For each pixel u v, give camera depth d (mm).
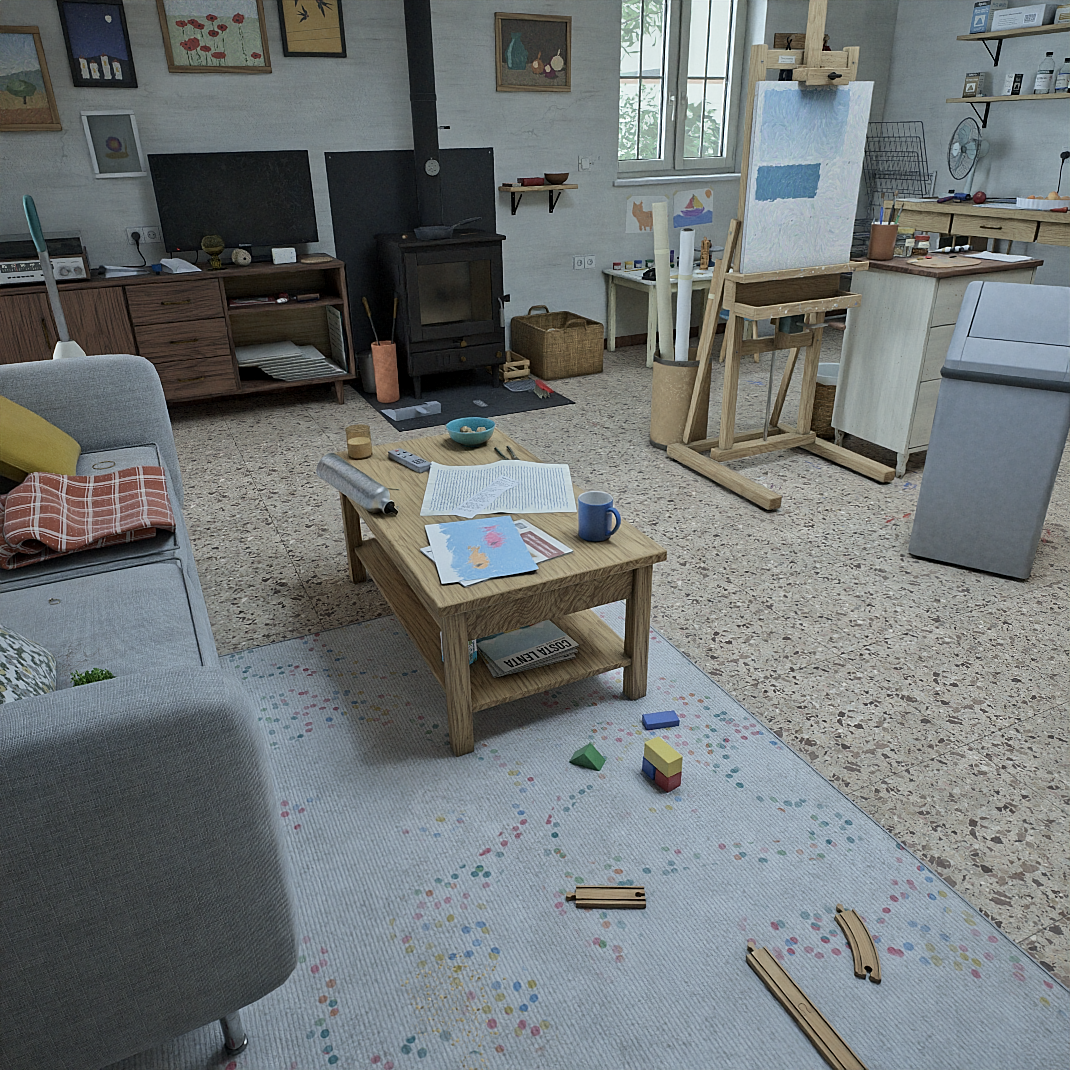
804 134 2896
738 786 1793
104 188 3908
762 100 2777
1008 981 1375
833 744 1917
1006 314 2417
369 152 4338
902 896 1530
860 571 2654
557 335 4655
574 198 4916
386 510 2077
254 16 3887
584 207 4964
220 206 4035
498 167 4656
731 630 2358
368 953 1445
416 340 4266
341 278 4123
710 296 3509
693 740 1930
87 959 1035
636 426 3987
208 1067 1273
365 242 4500
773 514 3055
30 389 2424
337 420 4161
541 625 2137
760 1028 1311
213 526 3057
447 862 1622
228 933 1123
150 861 1023
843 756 1880
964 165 5004
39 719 943
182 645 1545
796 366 4918
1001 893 1539
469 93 4442
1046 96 4433
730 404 3287
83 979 1043
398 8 4146
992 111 4938
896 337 3191
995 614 2407
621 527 2007
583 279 5140
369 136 4312
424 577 1801
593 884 1568
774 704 2053
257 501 3258
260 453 3750
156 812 1003
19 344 3631
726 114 5324
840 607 2459
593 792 1785
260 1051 1294
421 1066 1268
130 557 1885
